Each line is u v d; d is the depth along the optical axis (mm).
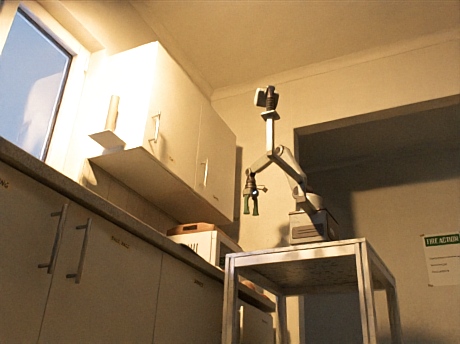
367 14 2768
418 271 3648
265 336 2223
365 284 1500
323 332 3753
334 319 3761
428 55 2876
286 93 3235
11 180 1029
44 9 2174
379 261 1723
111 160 2133
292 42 3004
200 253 2187
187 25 2912
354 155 4263
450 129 3815
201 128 2587
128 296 1335
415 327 3480
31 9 2067
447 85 2728
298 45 3026
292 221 1918
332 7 2733
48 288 1073
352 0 2680
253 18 2836
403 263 3724
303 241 1855
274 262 1685
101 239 1270
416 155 4085
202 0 2729
